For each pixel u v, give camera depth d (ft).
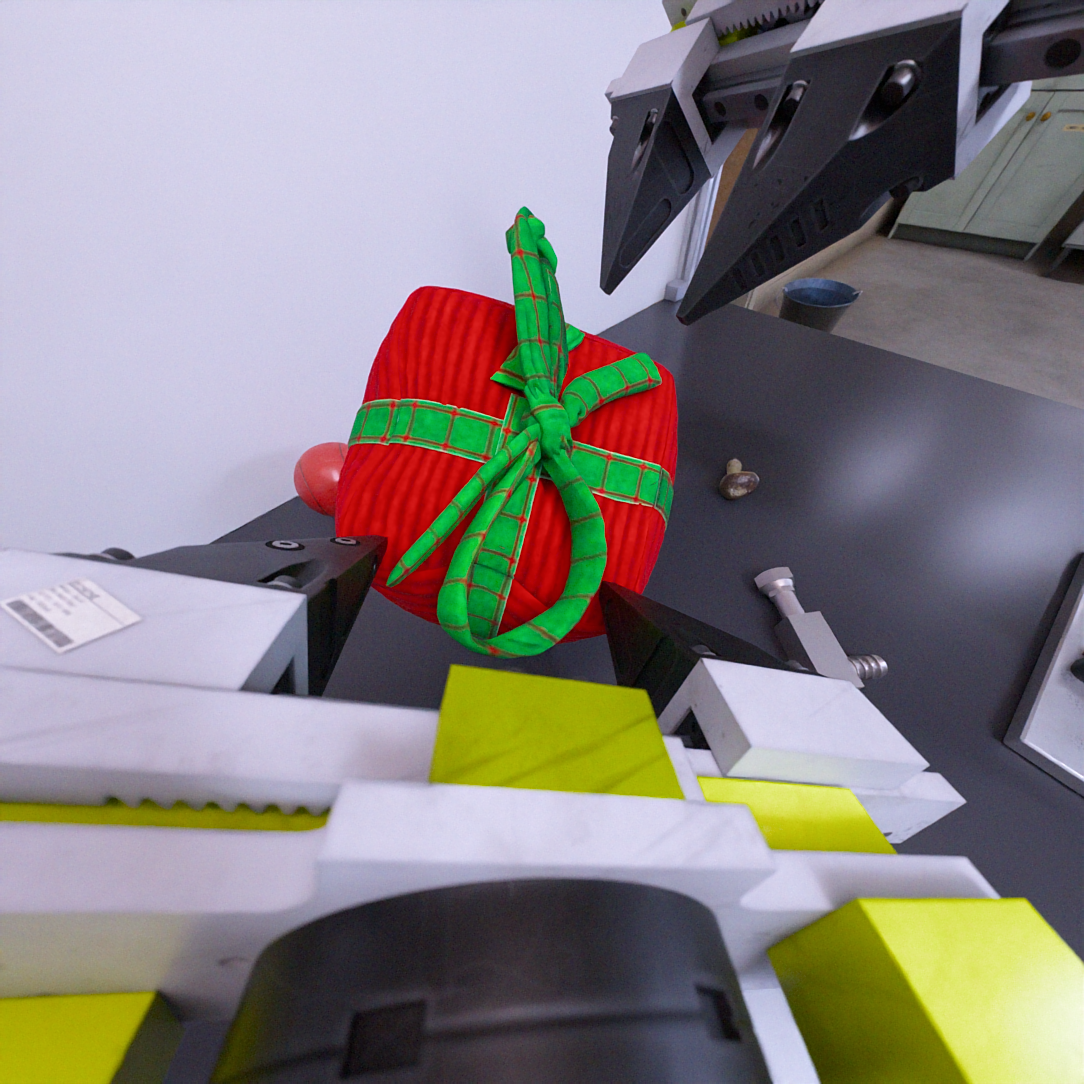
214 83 0.879
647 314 2.308
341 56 0.980
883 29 0.287
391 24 1.004
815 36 0.326
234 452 1.337
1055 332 6.086
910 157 0.324
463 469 0.454
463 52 1.129
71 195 0.841
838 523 1.296
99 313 0.962
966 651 1.019
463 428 0.459
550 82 1.321
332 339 1.335
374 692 1.074
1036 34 0.261
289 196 1.063
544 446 0.411
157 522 1.306
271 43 0.898
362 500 0.451
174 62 0.830
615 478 0.486
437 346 0.467
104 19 0.753
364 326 1.379
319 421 1.467
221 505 1.409
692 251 2.218
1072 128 6.501
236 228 1.032
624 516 0.486
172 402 1.152
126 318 0.996
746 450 1.541
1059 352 5.765
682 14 0.503
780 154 0.356
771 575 1.096
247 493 1.445
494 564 0.473
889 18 0.285
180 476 1.274
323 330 1.302
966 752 0.887
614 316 2.217
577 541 0.424
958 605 1.096
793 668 0.312
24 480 1.043
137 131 0.849
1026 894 0.744
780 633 1.064
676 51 0.458
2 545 1.088
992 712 0.931
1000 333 6.187
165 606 0.185
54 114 0.776
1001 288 7.060
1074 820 0.803
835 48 0.316
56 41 0.735
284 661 0.205
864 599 1.128
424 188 1.258
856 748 0.237
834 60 0.317
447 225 1.367
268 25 0.881
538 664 1.086
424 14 1.033
